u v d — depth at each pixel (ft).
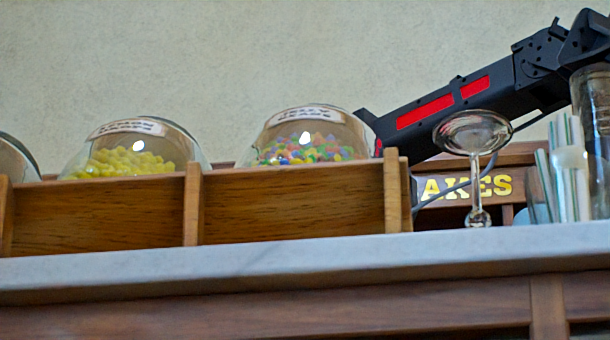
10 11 13.541
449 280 4.530
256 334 4.512
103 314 4.597
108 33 13.304
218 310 4.563
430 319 4.476
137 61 13.126
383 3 13.146
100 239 4.977
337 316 4.512
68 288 4.577
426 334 4.479
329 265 4.503
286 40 13.065
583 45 5.482
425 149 6.300
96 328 4.576
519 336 4.491
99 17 13.400
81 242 4.984
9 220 4.883
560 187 4.849
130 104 12.918
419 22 13.010
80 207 4.950
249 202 4.909
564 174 4.847
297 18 13.165
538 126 12.391
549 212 4.955
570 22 12.848
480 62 12.749
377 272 4.511
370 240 4.527
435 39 12.908
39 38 13.360
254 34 13.131
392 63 12.836
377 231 4.910
